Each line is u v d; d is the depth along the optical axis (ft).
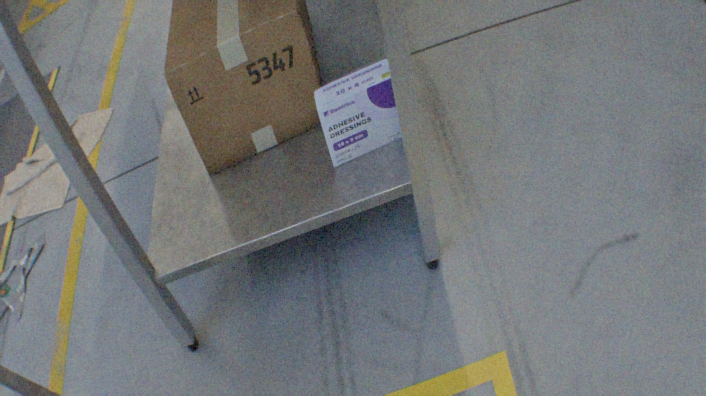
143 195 5.176
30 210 5.633
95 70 6.843
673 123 4.018
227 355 3.992
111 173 5.517
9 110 7.183
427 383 3.503
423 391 3.482
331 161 3.671
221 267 4.444
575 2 5.074
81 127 6.171
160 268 3.574
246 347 3.989
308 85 3.649
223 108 3.593
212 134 3.696
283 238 3.520
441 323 3.703
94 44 7.282
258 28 3.310
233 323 4.128
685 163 3.792
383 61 3.413
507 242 3.892
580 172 4.029
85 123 6.187
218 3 3.593
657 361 3.110
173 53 3.431
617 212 3.759
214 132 3.690
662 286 3.358
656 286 3.373
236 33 3.319
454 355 3.558
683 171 3.762
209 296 4.320
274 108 3.695
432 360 3.581
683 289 3.292
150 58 6.514
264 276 4.287
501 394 3.328
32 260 5.122
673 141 3.929
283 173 3.728
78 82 6.836
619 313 3.365
